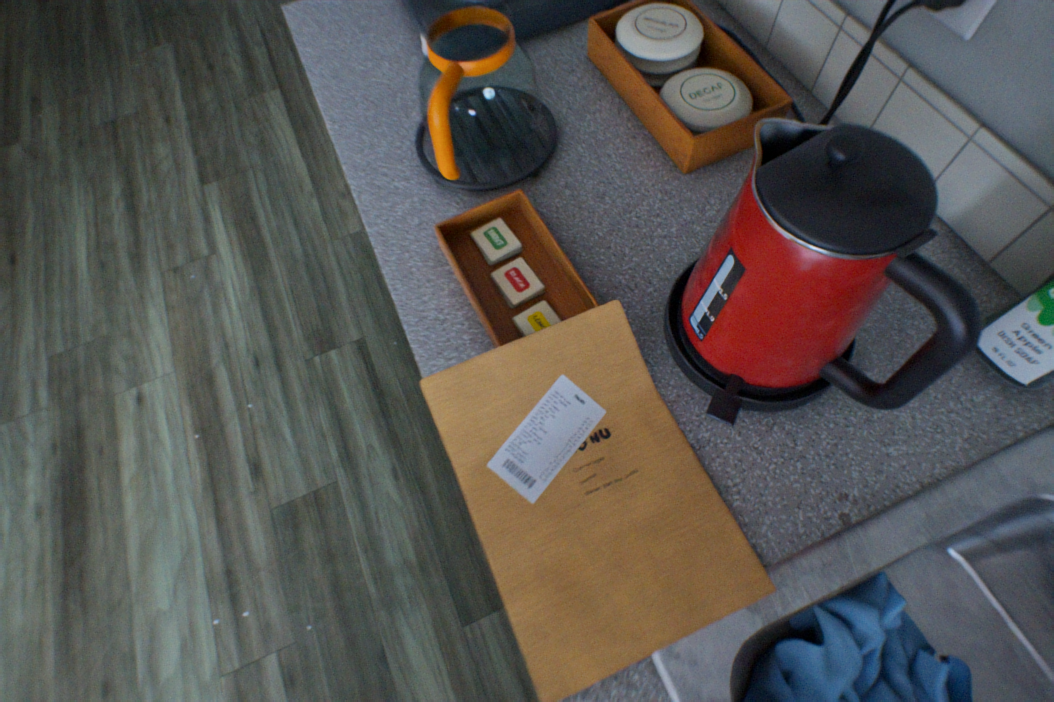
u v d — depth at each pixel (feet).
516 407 1.761
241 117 6.999
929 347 1.261
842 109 2.278
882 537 1.573
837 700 1.768
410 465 4.815
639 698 1.442
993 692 1.853
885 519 1.589
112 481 4.920
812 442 1.715
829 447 1.705
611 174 2.263
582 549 1.602
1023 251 1.828
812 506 1.630
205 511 4.745
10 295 5.941
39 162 6.858
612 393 1.801
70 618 4.422
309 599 4.375
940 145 1.951
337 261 5.871
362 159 2.390
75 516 4.797
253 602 4.391
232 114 7.036
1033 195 1.734
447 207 2.238
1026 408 1.721
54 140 7.025
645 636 1.482
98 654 4.290
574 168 2.290
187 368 5.395
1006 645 1.911
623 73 2.353
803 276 1.289
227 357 5.423
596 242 2.112
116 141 6.943
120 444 5.077
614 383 1.805
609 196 2.211
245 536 4.628
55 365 5.506
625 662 1.460
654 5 2.418
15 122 7.232
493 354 1.758
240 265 5.929
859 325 1.490
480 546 4.474
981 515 1.585
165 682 4.174
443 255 2.130
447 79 1.832
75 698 4.163
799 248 1.244
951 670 1.826
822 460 1.689
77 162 6.815
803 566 1.547
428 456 4.842
